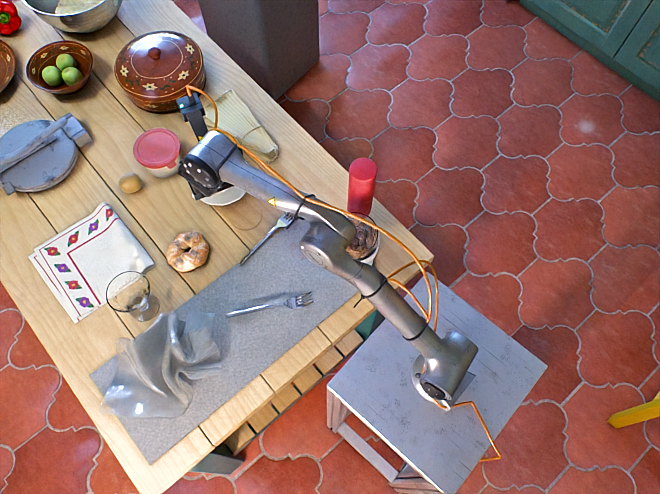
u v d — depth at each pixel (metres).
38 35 1.408
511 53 2.482
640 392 1.855
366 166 0.999
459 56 2.475
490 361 1.066
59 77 1.296
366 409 1.029
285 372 1.047
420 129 2.307
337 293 1.109
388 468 1.625
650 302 1.986
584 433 1.797
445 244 2.083
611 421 1.793
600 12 2.269
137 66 1.256
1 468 1.755
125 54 1.277
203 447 0.991
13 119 1.297
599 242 2.086
